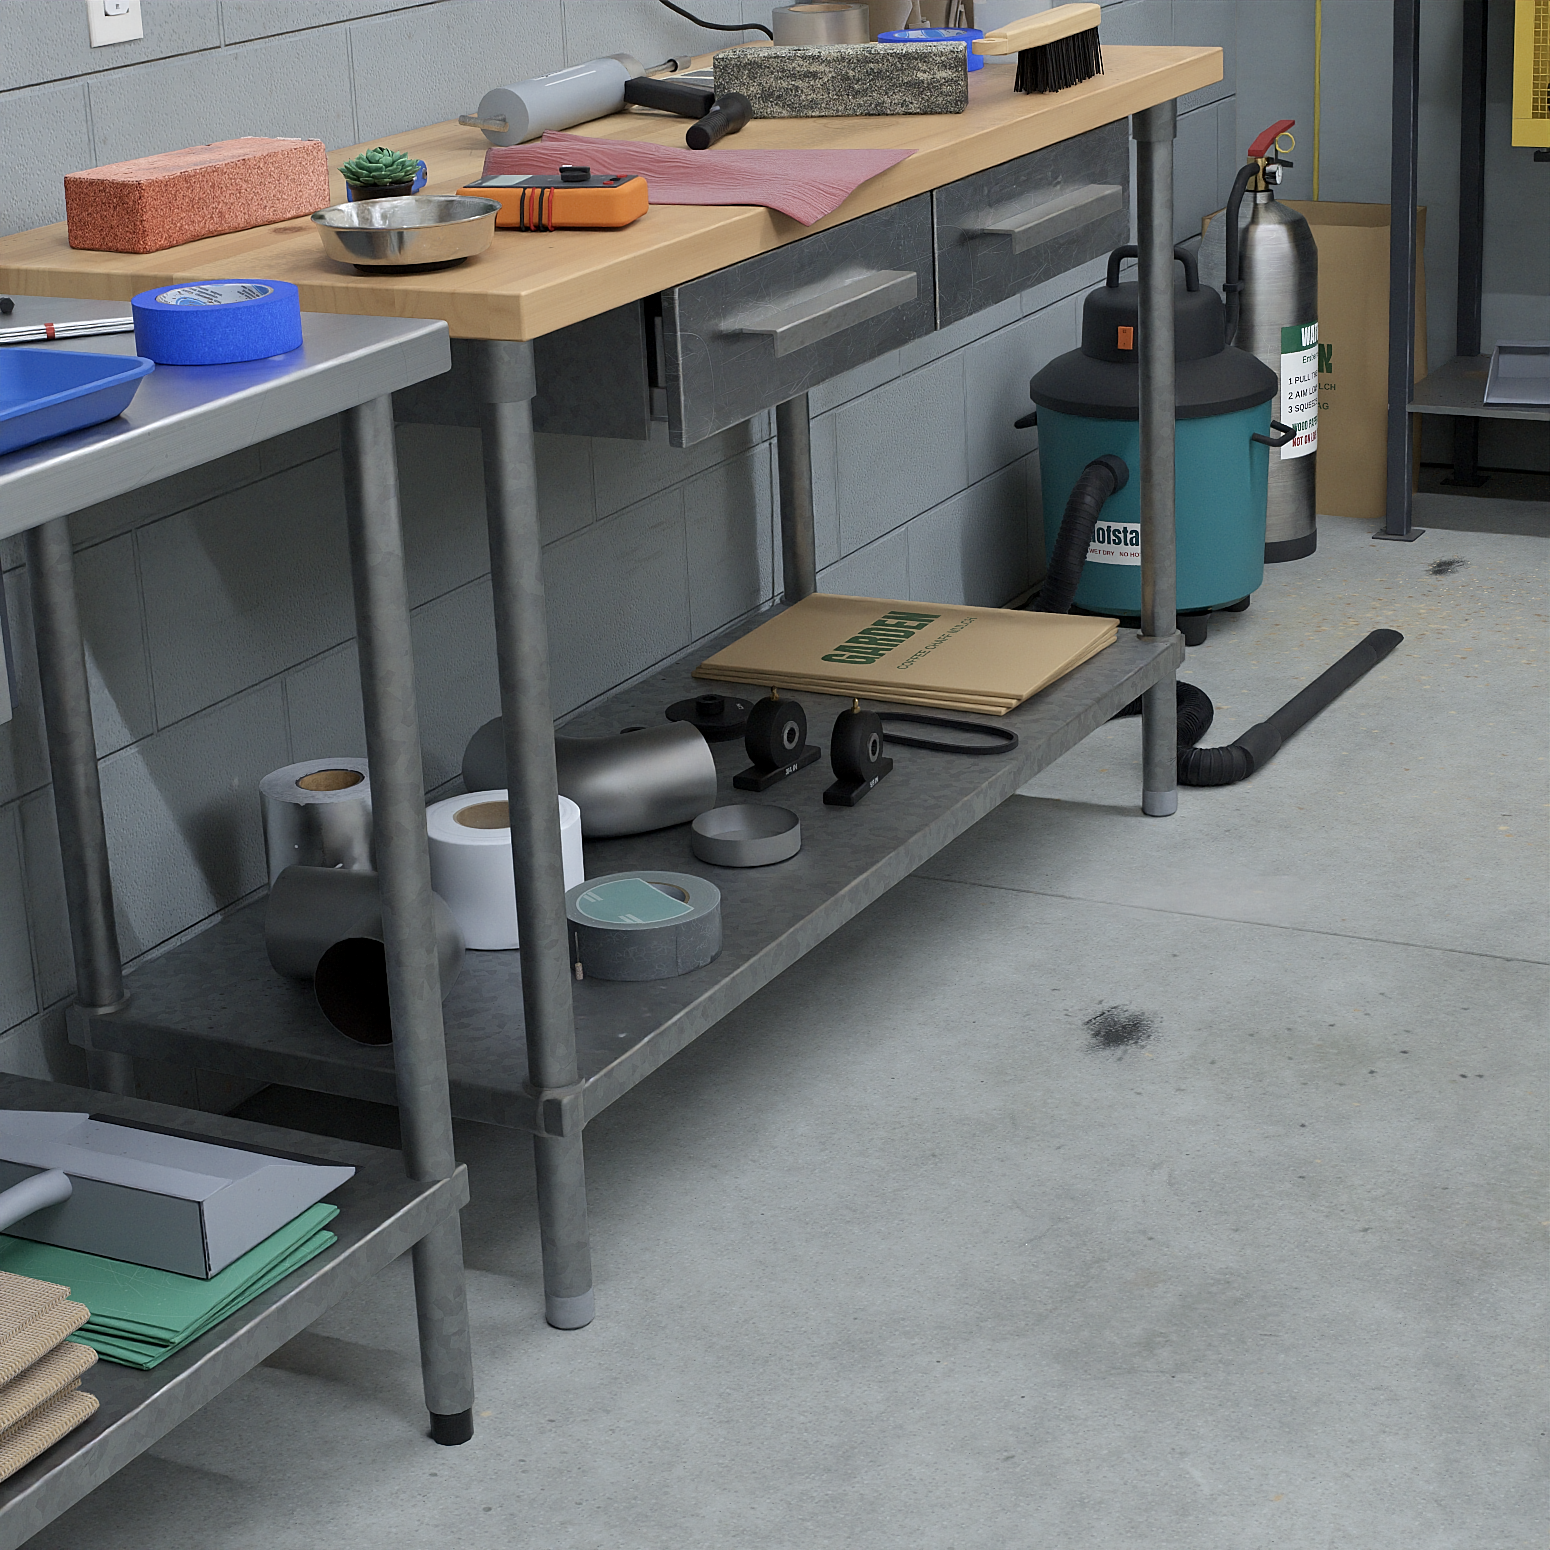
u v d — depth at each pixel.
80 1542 2.532
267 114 3.152
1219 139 5.431
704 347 2.753
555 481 3.696
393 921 2.498
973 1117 3.188
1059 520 4.630
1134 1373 2.706
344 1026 2.869
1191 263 4.552
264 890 3.291
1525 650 4.535
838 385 4.294
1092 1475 2.559
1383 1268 2.858
